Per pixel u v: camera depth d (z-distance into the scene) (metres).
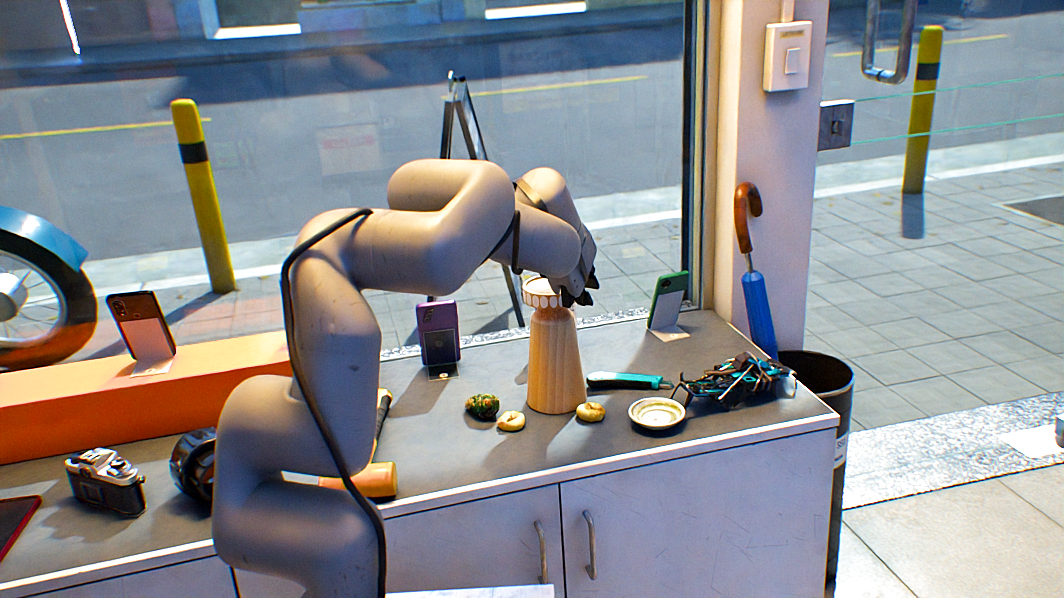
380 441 1.512
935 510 2.155
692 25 1.847
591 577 1.453
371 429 0.878
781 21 1.660
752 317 1.759
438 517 1.371
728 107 1.743
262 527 0.869
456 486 1.375
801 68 1.678
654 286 3.573
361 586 0.877
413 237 0.858
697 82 1.863
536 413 1.569
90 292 3.032
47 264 2.910
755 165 1.762
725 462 1.482
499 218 0.948
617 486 1.441
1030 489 2.215
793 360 1.924
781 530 1.572
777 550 1.587
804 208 1.828
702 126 1.815
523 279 3.731
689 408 1.556
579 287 1.401
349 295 0.863
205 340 3.327
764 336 1.765
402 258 0.863
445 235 0.860
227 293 3.768
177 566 1.283
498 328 3.279
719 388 1.543
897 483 2.257
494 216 0.937
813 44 1.699
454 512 1.376
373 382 0.874
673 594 1.560
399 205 0.978
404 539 1.369
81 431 1.529
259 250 4.289
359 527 0.858
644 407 1.542
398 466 1.437
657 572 1.532
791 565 1.610
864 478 2.283
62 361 3.228
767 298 1.886
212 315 3.550
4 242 2.853
